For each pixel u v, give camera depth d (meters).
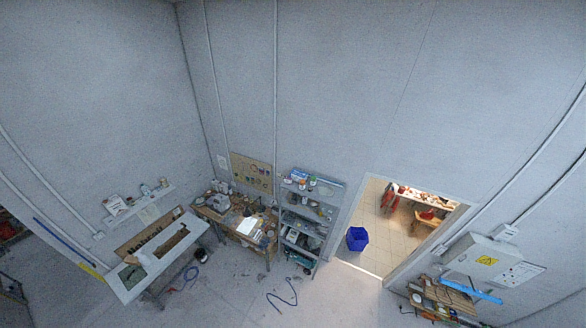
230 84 1.813
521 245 1.219
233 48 1.575
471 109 1.003
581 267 1.011
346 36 1.131
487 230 1.310
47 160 1.114
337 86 1.329
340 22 1.105
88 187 1.404
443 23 0.874
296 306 2.140
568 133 0.792
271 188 2.382
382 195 4.264
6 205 0.936
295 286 2.355
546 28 0.661
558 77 0.720
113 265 1.753
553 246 1.086
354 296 2.270
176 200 2.364
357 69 1.204
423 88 1.076
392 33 1.009
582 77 0.654
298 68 1.397
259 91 1.689
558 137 0.829
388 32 1.016
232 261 2.610
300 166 1.946
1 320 1.189
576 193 0.877
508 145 0.988
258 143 2.075
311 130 1.642
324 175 1.850
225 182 2.959
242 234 2.219
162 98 1.813
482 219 1.290
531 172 0.982
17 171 0.969
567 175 0.857
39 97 0.994
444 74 0.987
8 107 0.862
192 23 1.635
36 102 0.986
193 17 1.594
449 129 1.117
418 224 3.117
